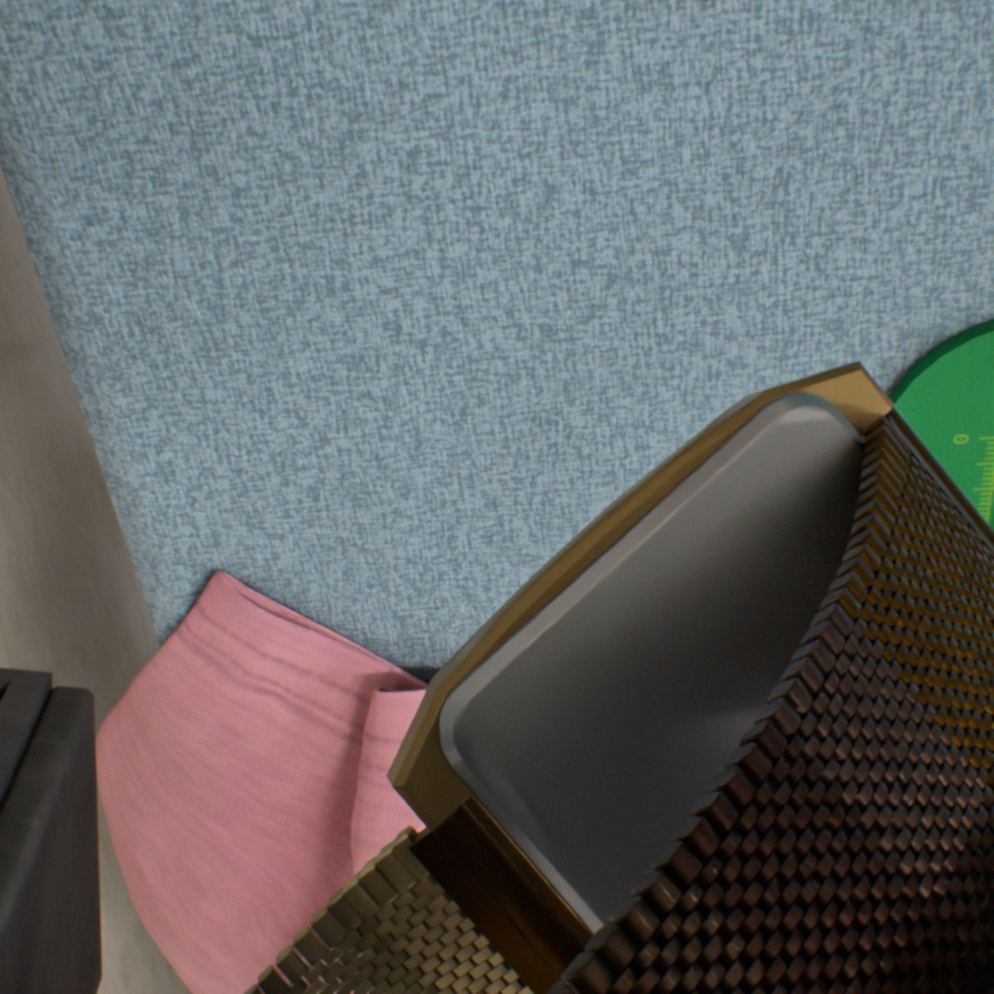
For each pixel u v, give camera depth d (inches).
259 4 8.36
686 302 9.38
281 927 12.01
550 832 3.41
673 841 2.47
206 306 9.43
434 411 9.86
